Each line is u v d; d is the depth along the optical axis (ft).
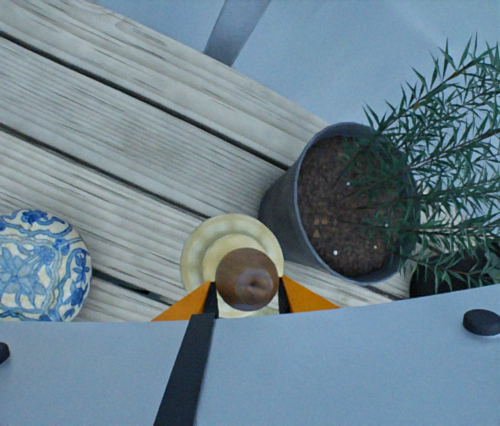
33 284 0.800
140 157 1.200
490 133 0.433
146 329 0.175
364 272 1.025
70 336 0.166
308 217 0.974
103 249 1.106
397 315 0.170
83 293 0.894
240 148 1.371
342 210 1.023
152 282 1.156
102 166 1.142
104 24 1.205
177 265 1.199
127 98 1.208
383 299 1.537
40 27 1.104
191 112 1.301
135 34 1.252
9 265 0.781
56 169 1.076
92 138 1.139
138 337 0.166
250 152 1.422
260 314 1.292
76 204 1.089
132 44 1.242
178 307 0.365
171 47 1.305
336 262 0.980
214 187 1.295
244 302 0.339
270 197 1.205
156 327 0.178
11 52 1.053
